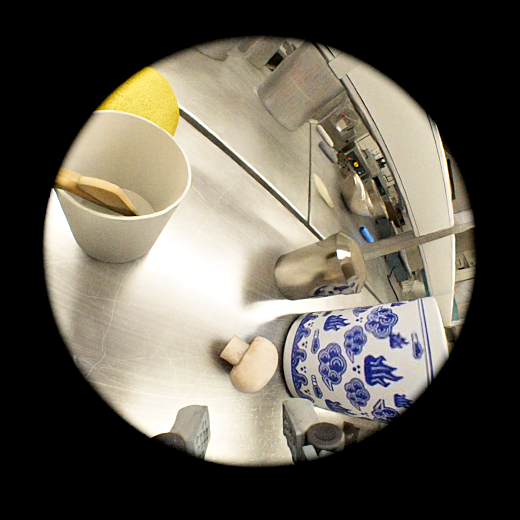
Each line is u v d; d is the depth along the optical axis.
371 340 0.129
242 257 0.194
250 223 0.219
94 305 0.094
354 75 0.147
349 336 0.146
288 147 0.388
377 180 2.235
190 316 0.137
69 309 0.084
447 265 0.361
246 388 0.114
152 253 0.131
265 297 0.199
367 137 2.445
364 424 0.274
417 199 0.250
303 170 0.403
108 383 0.085
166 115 0.107
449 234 0.282
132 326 0.107
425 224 0.285
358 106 0.174
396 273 0.898
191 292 0.144
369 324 0.142
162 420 0.096
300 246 0.284
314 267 0.179
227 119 0.257
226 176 0.215
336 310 0.196
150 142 0.090
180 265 0.144
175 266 0.141
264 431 0.142
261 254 0.216
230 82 0.310
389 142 0.196
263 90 0.364
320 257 0.176
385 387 0.105
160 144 0.091
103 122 0.067
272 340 0.187
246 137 0.277
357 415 0.124
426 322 0.108
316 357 0.156
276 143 0.350
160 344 0.115
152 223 0.076
